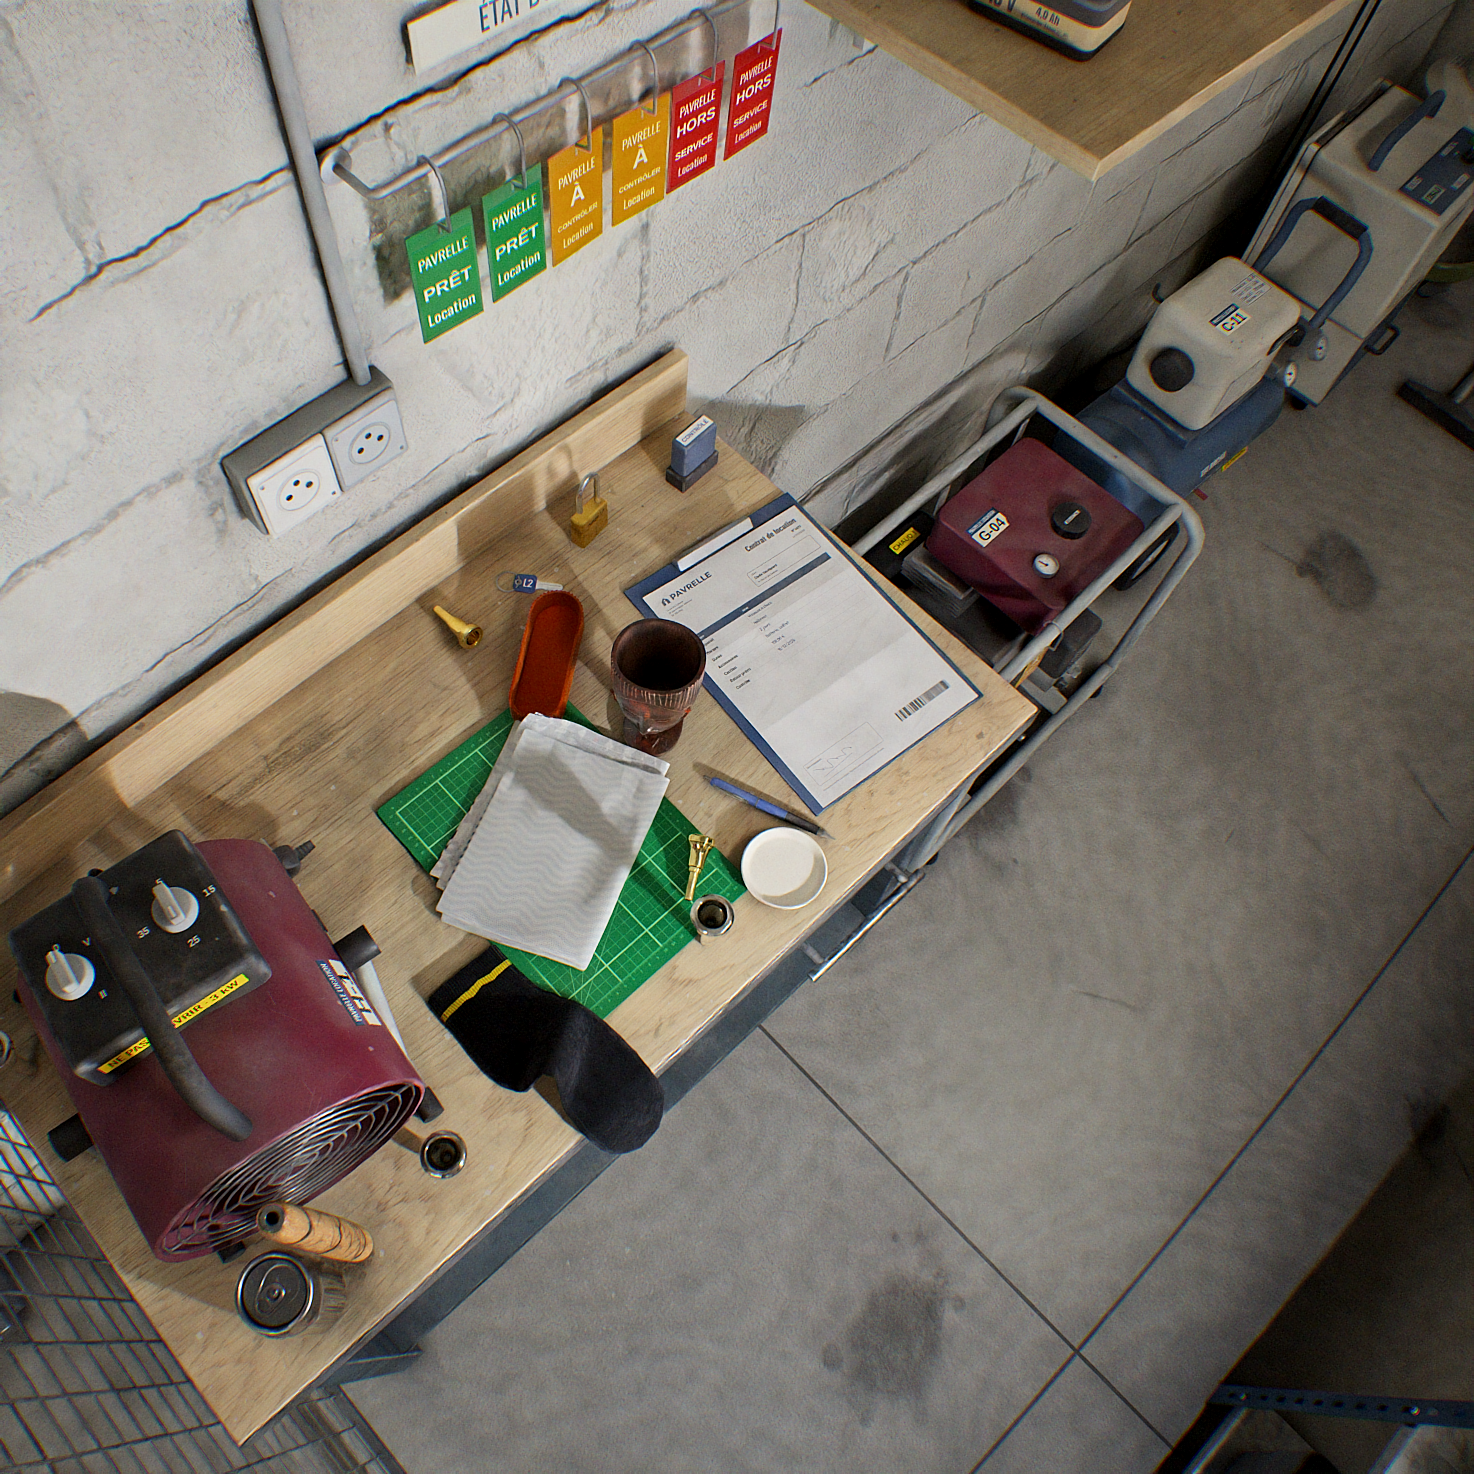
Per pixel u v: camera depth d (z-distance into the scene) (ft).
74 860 3.779
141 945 2.624
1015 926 6.753
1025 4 3.201
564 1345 5.746
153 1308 3.200
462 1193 3.365
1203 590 7.801
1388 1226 6.038
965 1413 5.637
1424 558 7.973
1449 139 7.227
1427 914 6.823
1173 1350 5.770
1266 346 6.424
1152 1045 6.462
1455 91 7.981
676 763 3.980
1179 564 6.365
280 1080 2.635
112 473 3.001
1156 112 3.146
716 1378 5.694
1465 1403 3.885
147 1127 2.605
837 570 4.314
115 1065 2.573
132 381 2.847
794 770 3.962
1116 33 3.263
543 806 3.859
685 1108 6.273
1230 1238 6.013
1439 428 8.510
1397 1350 5.762
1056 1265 5.950
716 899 3.490
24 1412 5.517
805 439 5.935
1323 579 7.868
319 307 3.115
